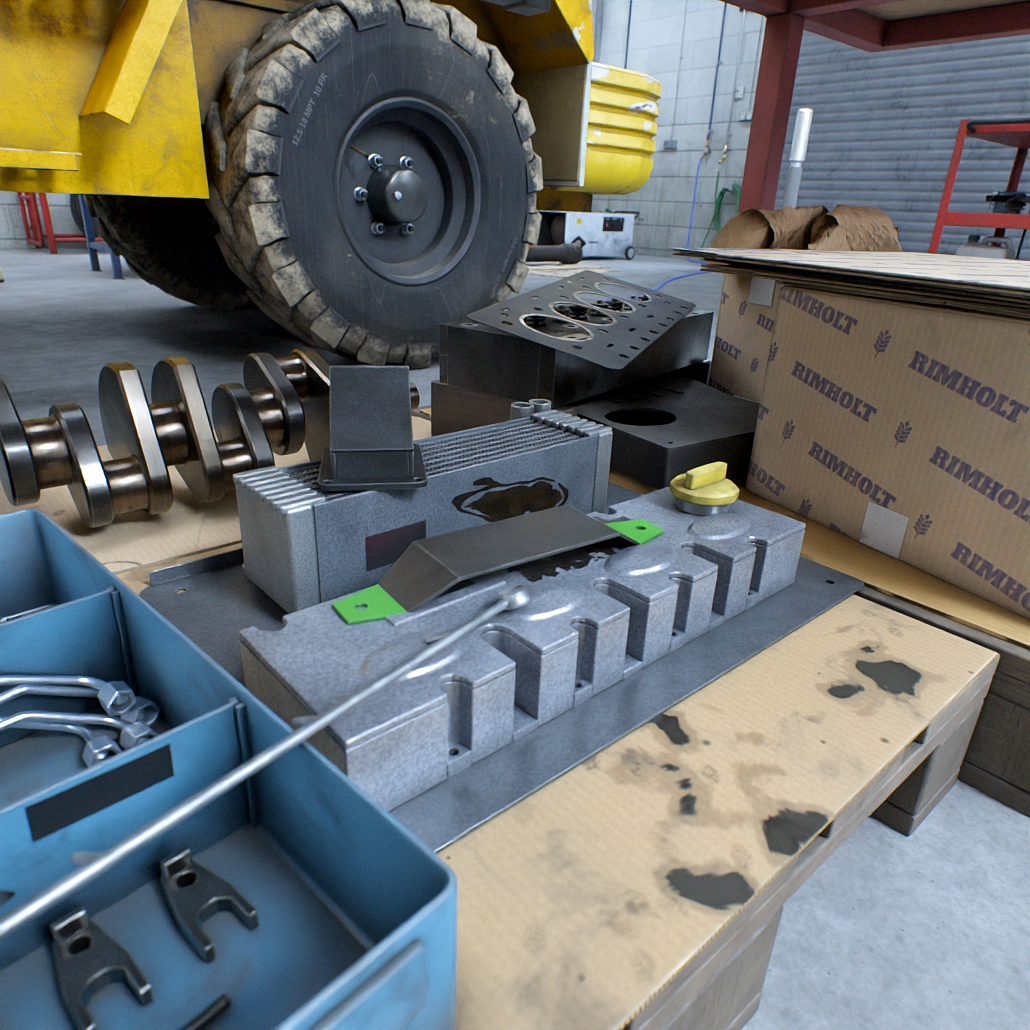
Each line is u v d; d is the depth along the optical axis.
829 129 6.558
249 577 0.649
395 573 0.539
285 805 0.378
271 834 0.402
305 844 0.374
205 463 0.774
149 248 2.864
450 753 0.461
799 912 0.548
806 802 0.449
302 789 0.357
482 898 0.378
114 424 0.789
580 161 2.388
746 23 6.969
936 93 5.879
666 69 7.717
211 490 0.785
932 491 0.728
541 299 1.097
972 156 5.783
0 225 5.624
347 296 1.995
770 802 0.448
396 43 1.859
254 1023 0.313
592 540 0.573
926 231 6.142
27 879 0.325
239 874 0.381
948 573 0.727
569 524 0.599
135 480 0.738
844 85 6.382
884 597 0.708
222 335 2.644
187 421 0.775
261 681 0.467
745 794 0.453
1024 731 0.632
